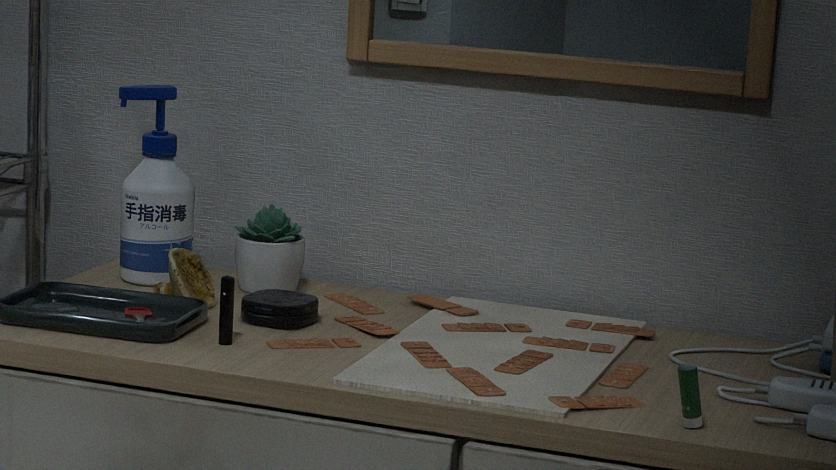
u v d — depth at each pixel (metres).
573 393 1.477
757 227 1.684
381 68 1.785
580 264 1.757
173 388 1.533
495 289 1.795
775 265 1.686
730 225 1.693
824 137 1.642
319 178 1.836
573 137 1.730
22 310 1.617
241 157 1.862
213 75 1.852
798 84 1.639
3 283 2.002
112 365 1.549
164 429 1.535
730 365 1.599
